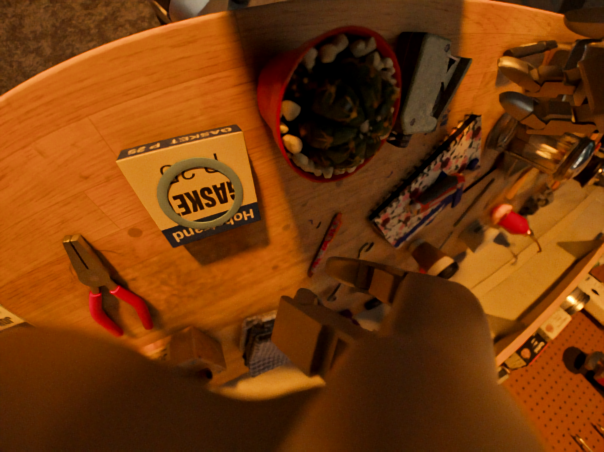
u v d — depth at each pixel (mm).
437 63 164
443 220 491
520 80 193
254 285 328
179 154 141
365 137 108
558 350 528
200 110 146
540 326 506
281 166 208
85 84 107
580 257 710
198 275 260
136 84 120
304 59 88
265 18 125
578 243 704
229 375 582
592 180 436
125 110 126
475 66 221
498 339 603
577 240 778
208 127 156
